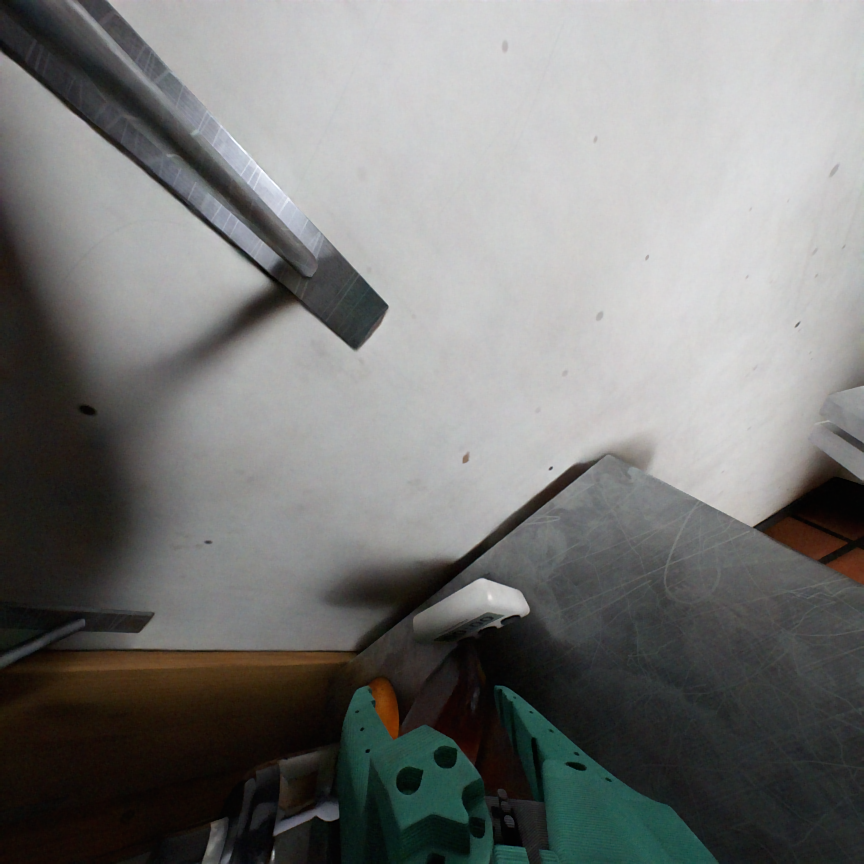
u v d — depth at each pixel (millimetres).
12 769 342
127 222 72
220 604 175
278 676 238
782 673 85
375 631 272
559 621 140
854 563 452
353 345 105
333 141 74
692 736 91
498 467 179
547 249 108
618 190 103
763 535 105
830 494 505
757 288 155
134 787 514
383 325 106
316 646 252
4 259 69
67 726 323
